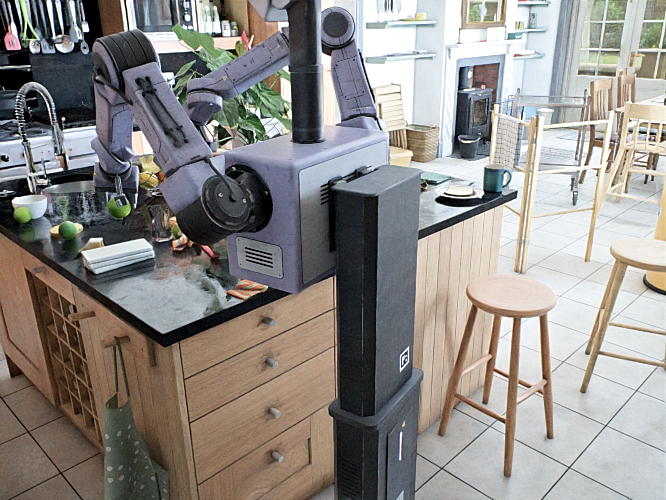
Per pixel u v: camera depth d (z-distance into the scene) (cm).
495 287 214.6
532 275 376.8
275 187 99.3
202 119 136.8
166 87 96.4
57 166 360.7
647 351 291.1
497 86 743.9
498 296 207.7
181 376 142.4
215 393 151.7
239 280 157.4
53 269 174.6
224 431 157.5
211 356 147.5
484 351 258.4
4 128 366.1
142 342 145.0
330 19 131.1
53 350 223.0
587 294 350.4
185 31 218.2
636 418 243.3
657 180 583.9
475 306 212.1
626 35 767.8
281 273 104.8
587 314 327.2
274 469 177.6
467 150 677.6
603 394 258.7
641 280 367.7
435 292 216.4
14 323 245.7
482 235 230.9
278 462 178.1
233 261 111.1
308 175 99.9
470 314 214.1
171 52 463.2
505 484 210.1
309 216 102.6
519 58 785.1
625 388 262.7
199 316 138.7
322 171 103.3
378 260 103.2
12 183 254.2
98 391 187.2
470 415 246.2
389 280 108.5
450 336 233.0
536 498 203.9
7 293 240.2
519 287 214.4
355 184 102.7
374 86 642.0
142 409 163.4
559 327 314.1
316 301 170.6
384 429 116.5
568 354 289.2
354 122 131.2
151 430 162.7
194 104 132.7
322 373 181.1
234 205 94.4
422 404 230.9
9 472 219.3
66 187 268.1
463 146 678.1
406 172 110.0
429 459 222.3
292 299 163.2
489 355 237.8
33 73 397.3
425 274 208.5
